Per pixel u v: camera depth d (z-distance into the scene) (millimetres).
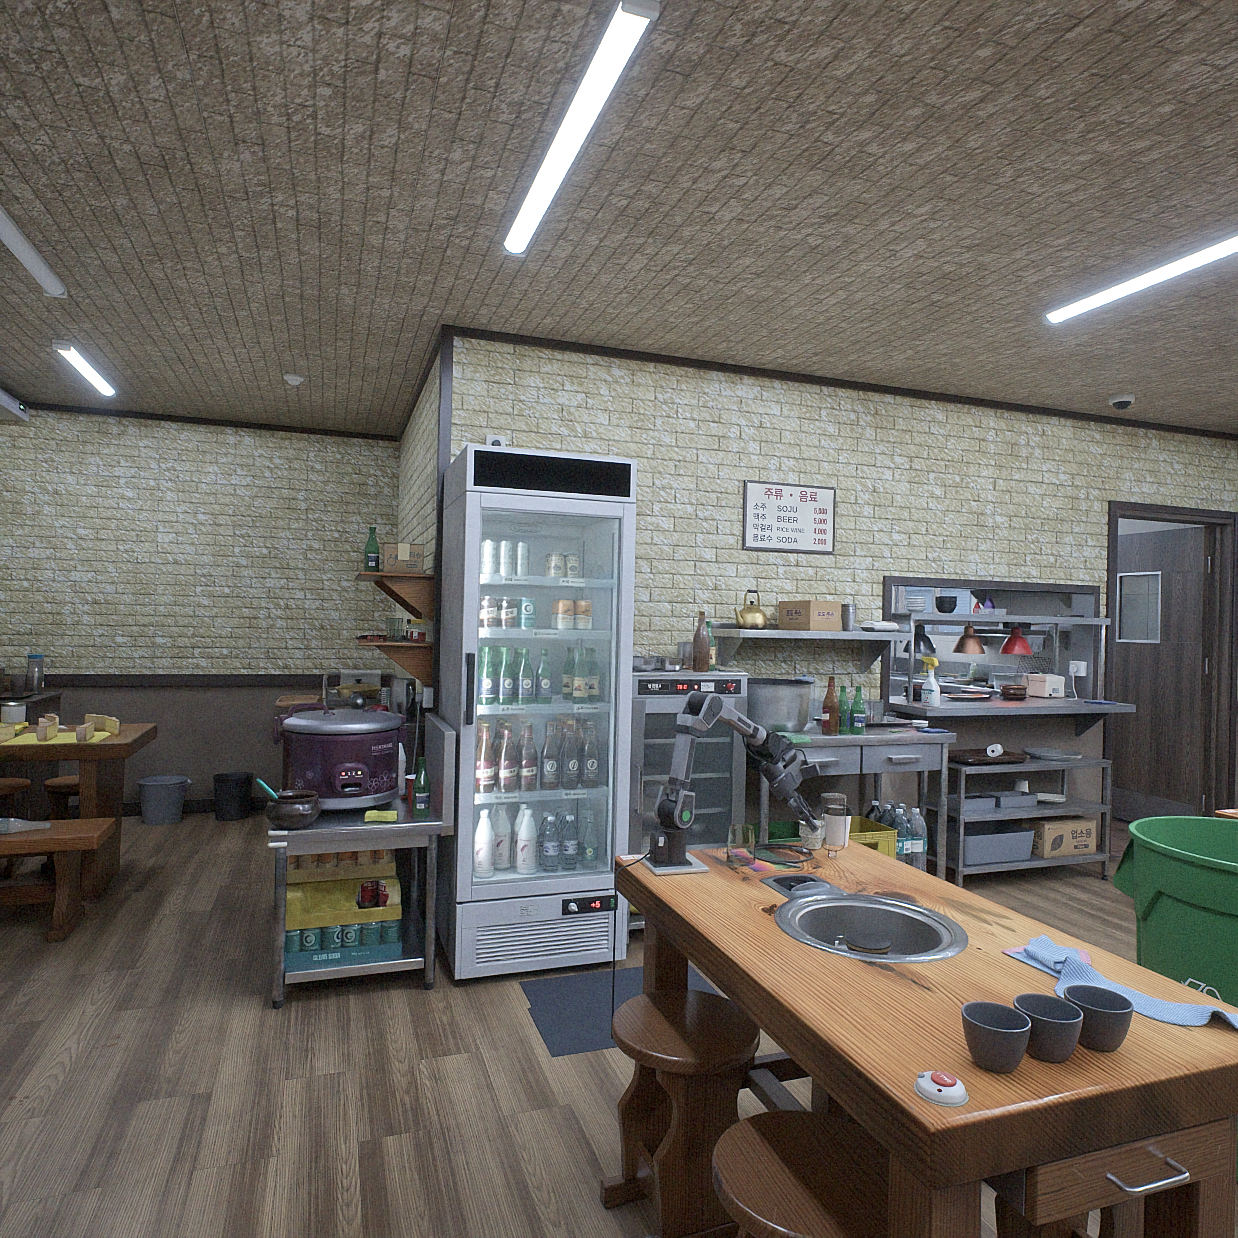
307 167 2328
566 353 3758
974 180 2313
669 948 2040
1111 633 4839
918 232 2626
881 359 3890
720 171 2298
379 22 1750
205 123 2129
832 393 4225
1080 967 1447
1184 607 5409
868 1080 1143
